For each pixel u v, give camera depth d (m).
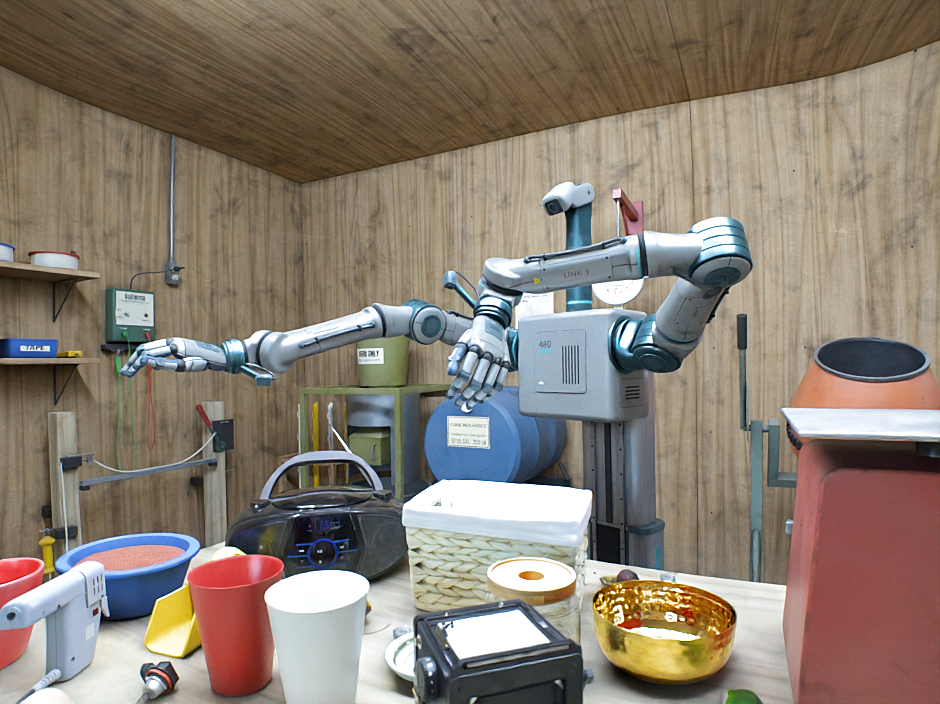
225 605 0.516
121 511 2.584
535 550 0.669
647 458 1.320
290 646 0.470
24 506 2.201
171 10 1.810
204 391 3.018
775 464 1.993
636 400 1.202
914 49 2.184
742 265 0.812
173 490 2.841
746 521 2.488
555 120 2.789
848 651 0.449
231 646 0.523
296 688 0.476
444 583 0.710
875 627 0.440
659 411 2.657
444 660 0.395
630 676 0.565
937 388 1.626
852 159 2.266
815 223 2.340
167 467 2.549
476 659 0.376
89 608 0.584
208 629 0.523
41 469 2.263
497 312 0.874
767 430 1.962
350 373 3.529
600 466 1.380
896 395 1.589
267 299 3.425
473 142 3.048
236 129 2.812
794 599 0.551
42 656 0.608
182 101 2.471
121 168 2.588
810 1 1.834
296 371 3.637
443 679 0.379
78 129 2.399
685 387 2.602
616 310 1.159
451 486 0.844
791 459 2.401
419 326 1.189
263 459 3.384
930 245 2.153
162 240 2.797
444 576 0.715
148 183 2.721
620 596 0.654
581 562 0.736
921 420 0.493
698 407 2.578
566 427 2.870
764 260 2.440
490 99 2.556
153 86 2.313
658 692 0.532
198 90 2.378
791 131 2.372
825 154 2.313
